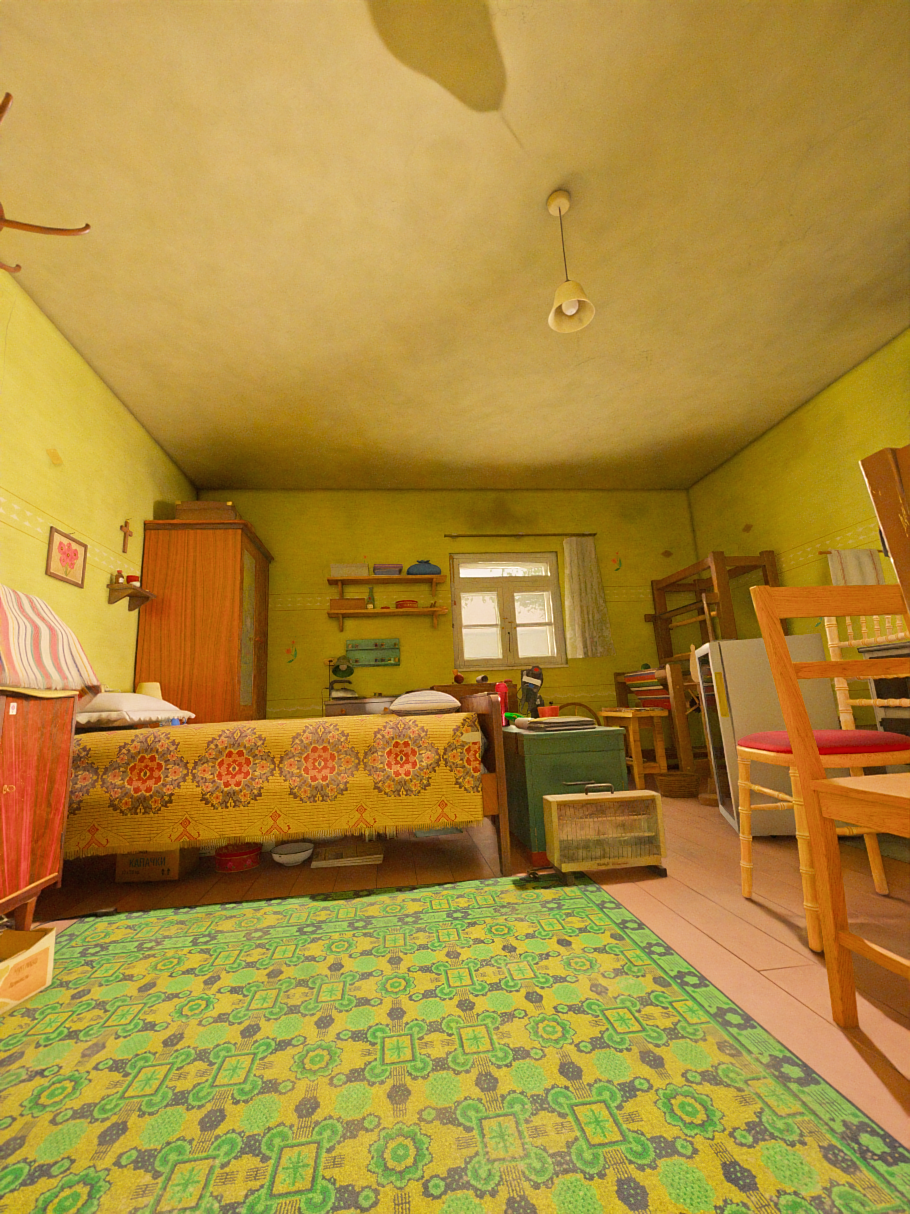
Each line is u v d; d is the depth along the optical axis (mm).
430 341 2771
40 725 1550
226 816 1831
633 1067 884
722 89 1677
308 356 2842
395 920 1542
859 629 3195
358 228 2099
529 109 1706
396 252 2219
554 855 1818
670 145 1840
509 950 1322
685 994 1091
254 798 1853
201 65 1549
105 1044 1018
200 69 1558
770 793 1467
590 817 1930
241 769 1886
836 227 2202
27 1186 713
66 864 2351
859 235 2247
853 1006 970
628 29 1514
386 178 1906
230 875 2071
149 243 2120
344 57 1547
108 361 2804
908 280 2512
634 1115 783
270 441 3711
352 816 1881
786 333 2846
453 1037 987
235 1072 920
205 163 1824
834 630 1707
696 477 4695
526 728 2440
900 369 2903
